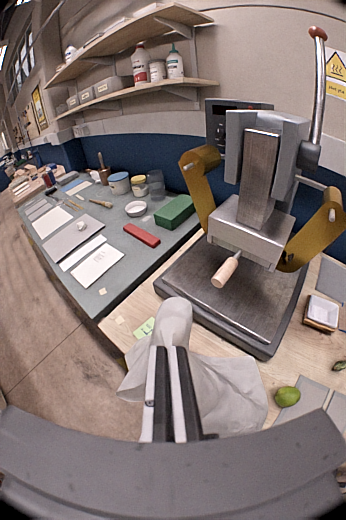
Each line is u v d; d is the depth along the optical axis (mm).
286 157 232
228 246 442
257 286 489
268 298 459
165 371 71
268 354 379
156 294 601
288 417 288
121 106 927
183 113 697
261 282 496
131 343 490
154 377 66
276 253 353
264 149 256
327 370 347
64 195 1235
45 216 1052
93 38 403
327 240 306
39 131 2018
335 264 596
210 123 461
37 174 1921
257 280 502
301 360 392
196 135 742
